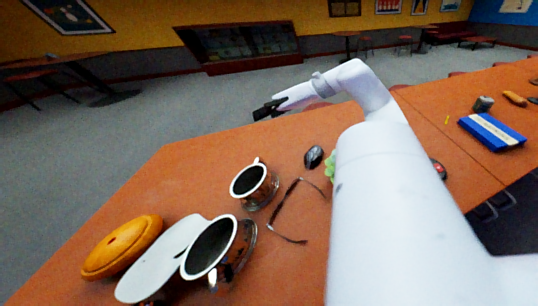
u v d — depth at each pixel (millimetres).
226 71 3201
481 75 1144
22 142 1630
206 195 450
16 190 1174
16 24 2231
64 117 2017
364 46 4603
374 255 59
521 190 868
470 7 5281
